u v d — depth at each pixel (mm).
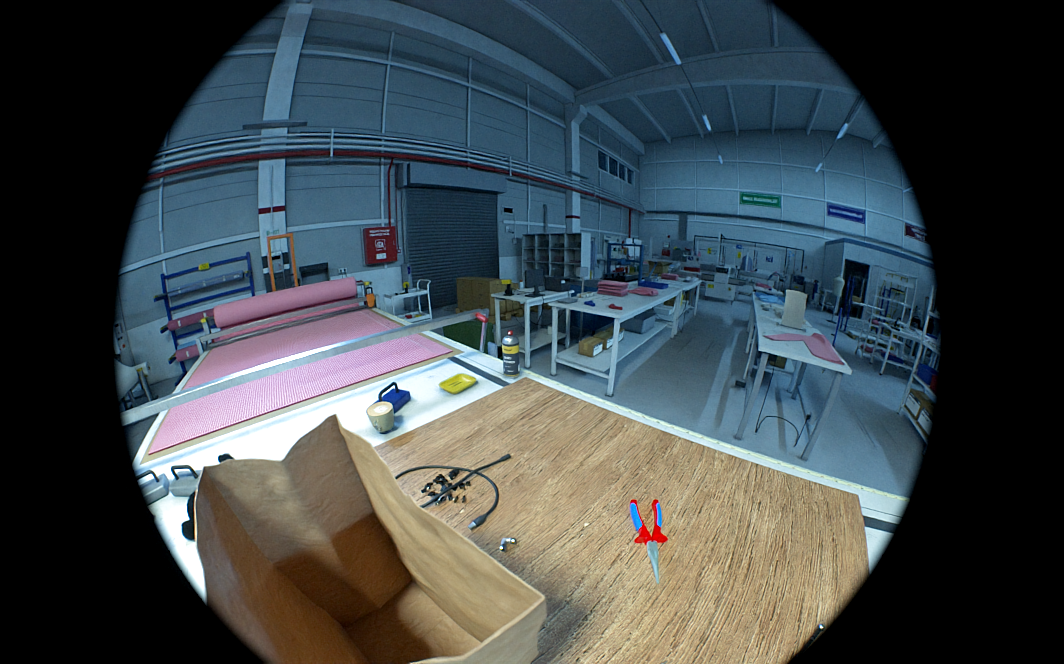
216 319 1536
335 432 242
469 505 531
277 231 3424
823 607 166
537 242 7463
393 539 299
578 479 603
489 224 7100
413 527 191
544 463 660
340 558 227
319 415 803
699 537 410
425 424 807
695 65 4936
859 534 246
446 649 245
